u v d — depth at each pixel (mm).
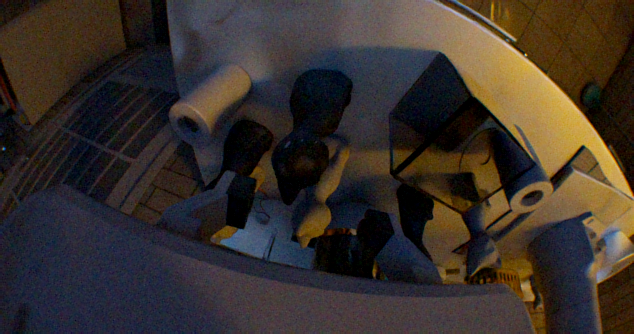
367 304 51
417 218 226
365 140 225
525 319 55
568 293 168
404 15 126
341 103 154
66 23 419
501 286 70
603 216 180
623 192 139
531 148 138
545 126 148
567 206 197
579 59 492
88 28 587
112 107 653
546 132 152
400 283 61
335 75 168
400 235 94
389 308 51
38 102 446
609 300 297
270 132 240
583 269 163
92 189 445
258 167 288
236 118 236
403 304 53
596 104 520
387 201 294
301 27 149
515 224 260
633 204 136
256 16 146
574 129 133
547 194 122
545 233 249
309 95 151
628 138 318
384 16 131
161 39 950
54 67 477
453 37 127
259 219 388
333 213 285
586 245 173
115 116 640
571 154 154
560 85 650
